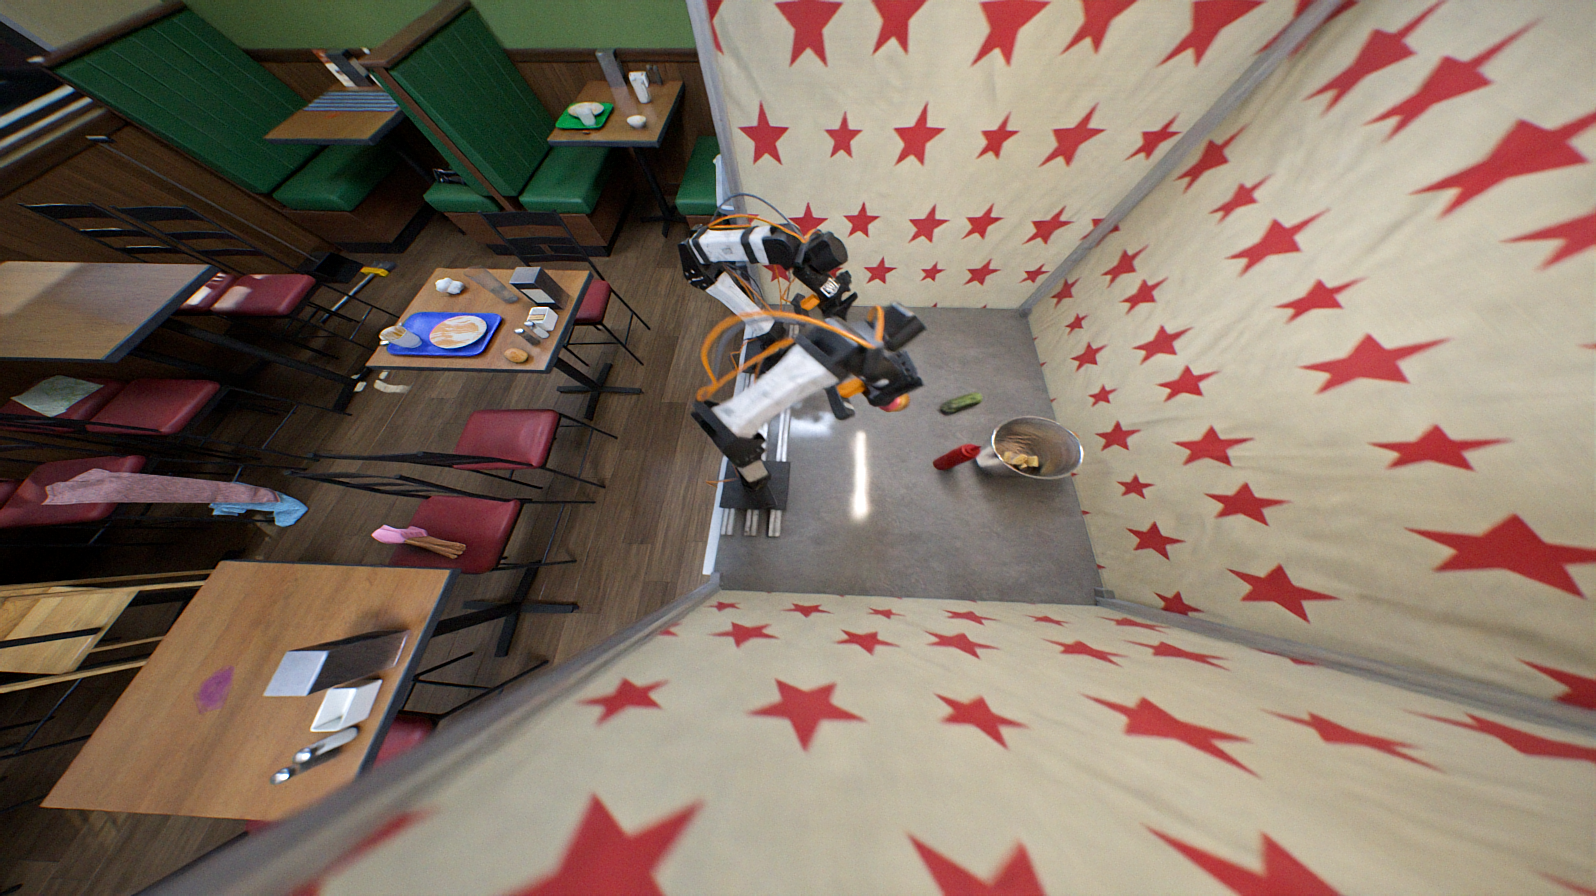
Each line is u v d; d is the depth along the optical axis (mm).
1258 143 538
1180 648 475
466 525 1184
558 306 1243
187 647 818
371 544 1624
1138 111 596
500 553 1201
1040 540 814
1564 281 310
